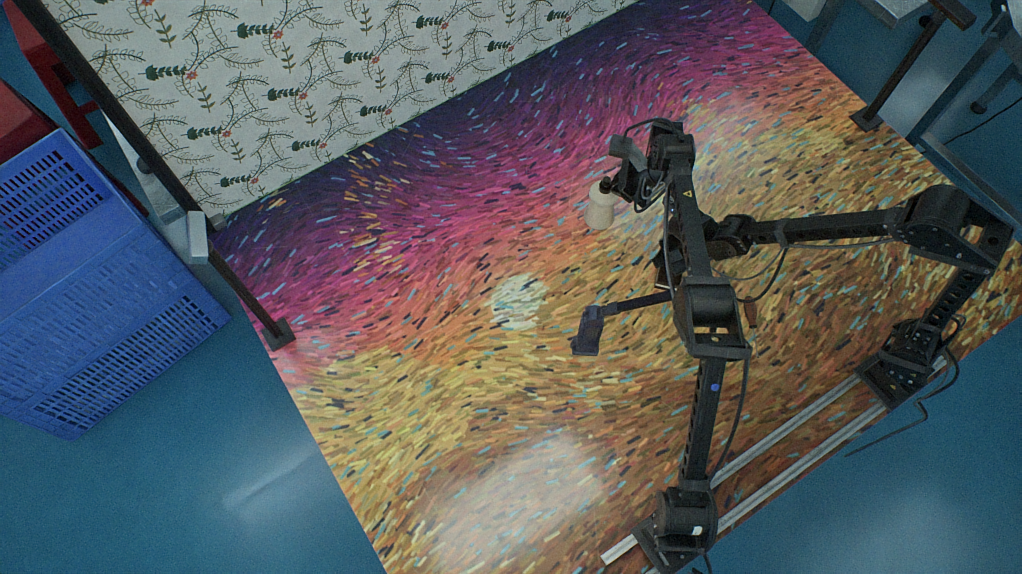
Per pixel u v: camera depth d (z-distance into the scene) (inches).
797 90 74.27
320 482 86.51
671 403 60.64
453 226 68.27
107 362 83.27
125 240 72.29
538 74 75.82
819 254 66.27
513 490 57.88
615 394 61.06
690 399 60.75
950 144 105.23
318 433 60.14
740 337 42.90
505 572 55.31
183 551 83.49
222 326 95.32
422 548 56.16
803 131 72.09
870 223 46.20
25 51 92.67
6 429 90.00
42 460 88.27
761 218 67.99
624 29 78.22
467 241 67.56
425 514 57.23
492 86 75.26
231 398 91.13
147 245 74.95
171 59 52.22
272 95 60.46
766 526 83.41
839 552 82.07
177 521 84.92
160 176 58.93
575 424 60.04
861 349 62.32
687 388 61.16
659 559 54.13
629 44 77.31
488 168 70.96
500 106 74.14
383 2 59.30
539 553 55.84
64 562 83.24
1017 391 89.55
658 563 54.40
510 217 68.56
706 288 44.94
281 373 62.43
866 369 59.77
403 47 64.79
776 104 73.57
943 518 83.40
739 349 42.34
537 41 75.37
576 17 75.92
